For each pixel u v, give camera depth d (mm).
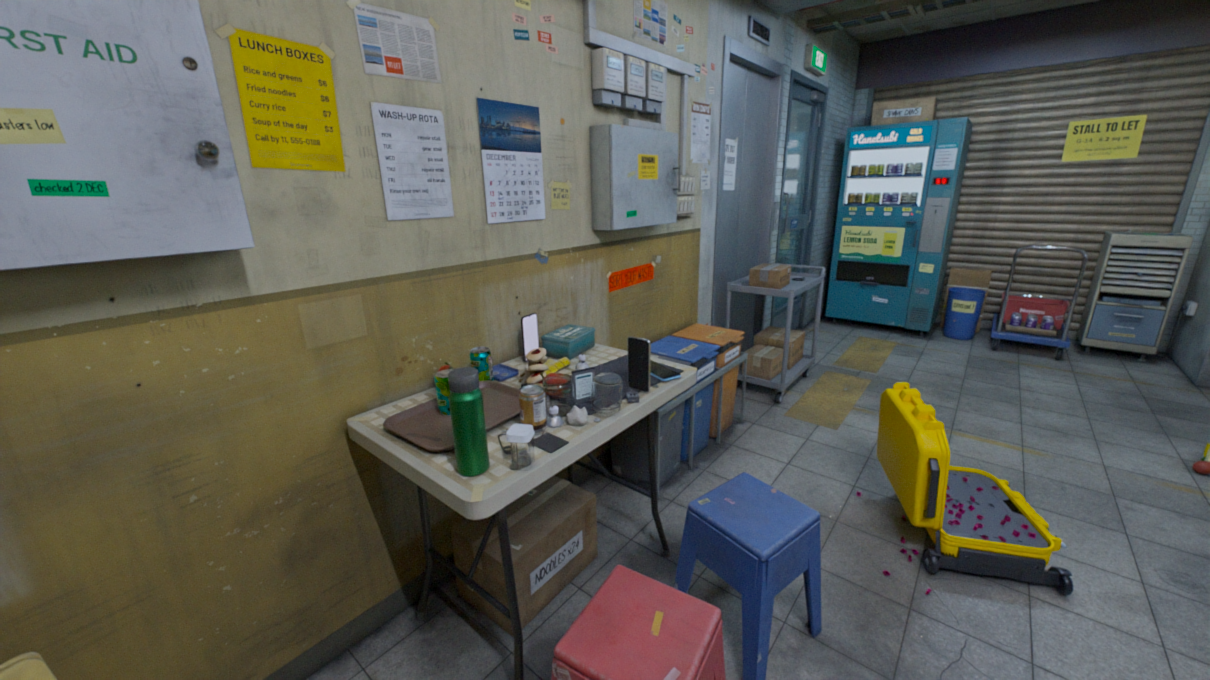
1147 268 3462
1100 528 1869
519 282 1720
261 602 1224
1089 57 3628
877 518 1949
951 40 4103
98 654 994
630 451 2171
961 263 4440
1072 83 3729
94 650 989
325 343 1241
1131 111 3576
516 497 1017
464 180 1478
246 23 1012
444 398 1280
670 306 2577
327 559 1339
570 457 1138
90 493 945
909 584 1626
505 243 1642
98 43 759
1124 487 2114
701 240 2725
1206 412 2772
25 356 852
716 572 1341
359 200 1248
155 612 1057
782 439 2569
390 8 1230
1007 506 1800
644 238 2283
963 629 1459
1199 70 3335
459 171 1460
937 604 1547
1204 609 1510
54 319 871
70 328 888
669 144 2113
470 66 1431
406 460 1093
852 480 2202
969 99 4137
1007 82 3962
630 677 901
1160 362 3536
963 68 4096
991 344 3997
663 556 1771
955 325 4116
